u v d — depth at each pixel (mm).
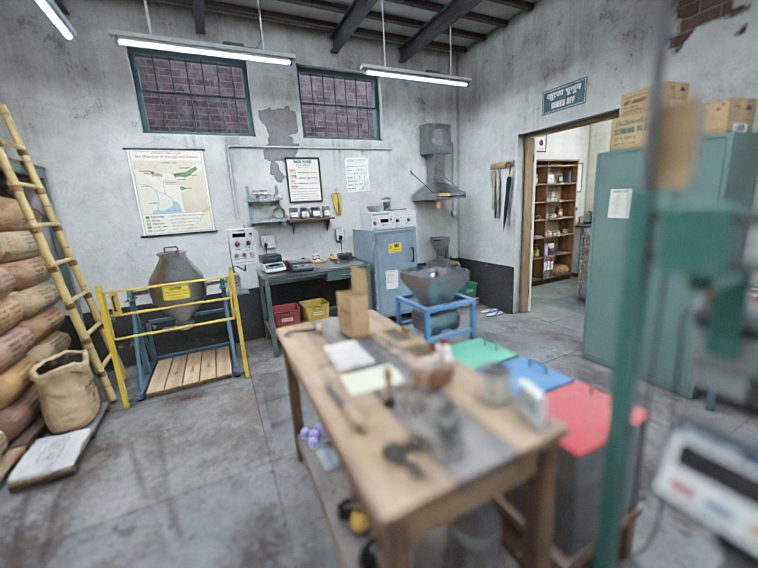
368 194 4172
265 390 2735
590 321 2852
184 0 2912
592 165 5805
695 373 896
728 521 578
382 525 679
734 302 798
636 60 2641
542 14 3274
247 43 3337
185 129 4427
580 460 1045
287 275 3253
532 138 3763
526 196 3875
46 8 1876
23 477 1821
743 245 2237
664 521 1465
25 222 2529
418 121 4305
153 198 3206
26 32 2665
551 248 5517
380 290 3722
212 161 3376
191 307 2971
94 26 2832
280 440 2128
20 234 2498
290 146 3656
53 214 2611
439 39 3968
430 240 4362
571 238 5638
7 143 2289
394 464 819
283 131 3617
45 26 2706
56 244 2910
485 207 4332
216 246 3521
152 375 3114
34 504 1751
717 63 2239
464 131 4474
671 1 667
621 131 2500
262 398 2620
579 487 1070
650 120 720
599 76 2897
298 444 1890
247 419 2365
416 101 4246
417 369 1102
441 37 3923
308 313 3500
